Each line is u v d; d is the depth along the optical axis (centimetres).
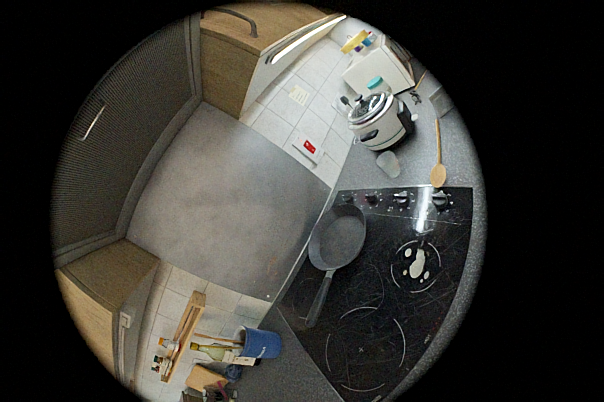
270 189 57.5
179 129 43.7
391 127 34.9
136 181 35.7
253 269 58.9
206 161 48.9
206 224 51.5
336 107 62.8
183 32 13.0
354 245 41.9
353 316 30.8
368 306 29.0
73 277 13.8
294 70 54.3
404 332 18.3
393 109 31.2
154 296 46.9
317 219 65.9
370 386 15.8
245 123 51.4
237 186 53.5
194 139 46.4
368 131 40.3
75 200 14.7
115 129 17.8
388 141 39.0
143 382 43.6
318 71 58.4
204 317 54.4
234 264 56.2
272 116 54.3
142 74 14.5
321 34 45.9
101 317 15.4
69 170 10.8
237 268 56.8
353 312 31.5
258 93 47.7
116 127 17.8
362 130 41.6
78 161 12.2
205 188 50.0
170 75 21.8
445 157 22.5
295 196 61.2
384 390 12.8
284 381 33.2
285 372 35.6
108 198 26.1
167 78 21.5
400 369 13.7
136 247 42.4
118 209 32.4
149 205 44.0
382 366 17.2
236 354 39.9
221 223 53.1
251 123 52.1
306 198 62.9
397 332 19.6
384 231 35.0
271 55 24.0
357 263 38.4
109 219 29.3
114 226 33.1
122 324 19.4
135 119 21.8
